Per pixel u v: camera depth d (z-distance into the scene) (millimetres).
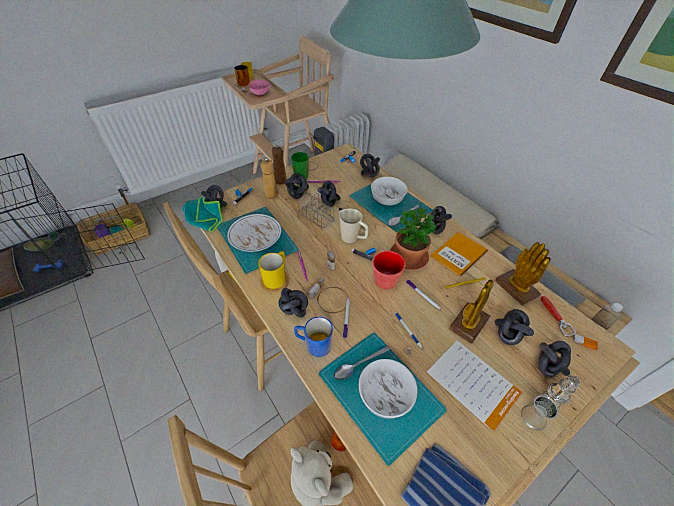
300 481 934
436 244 1388
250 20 2384
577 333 1139
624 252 1450
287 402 1722
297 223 1458
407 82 1982
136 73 2194
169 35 2176
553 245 1684
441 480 859
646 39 1135
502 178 1750
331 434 1213
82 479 1518
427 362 1067
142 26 2078
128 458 1567
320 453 1008
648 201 1314
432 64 1803
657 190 1279
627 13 1153
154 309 2062
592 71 1284
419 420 954
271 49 2577
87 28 1951
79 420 1669
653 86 1164
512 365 1065
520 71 1477
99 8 1932
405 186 1514
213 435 1626
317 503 999
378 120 2310
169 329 1977
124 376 1803
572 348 1104
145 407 1705
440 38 658
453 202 1881
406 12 645
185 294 2132
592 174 1422
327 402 987
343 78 2422
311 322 1060
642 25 1130
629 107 1244
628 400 1701
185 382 1784
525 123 1548
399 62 1969
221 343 1924
